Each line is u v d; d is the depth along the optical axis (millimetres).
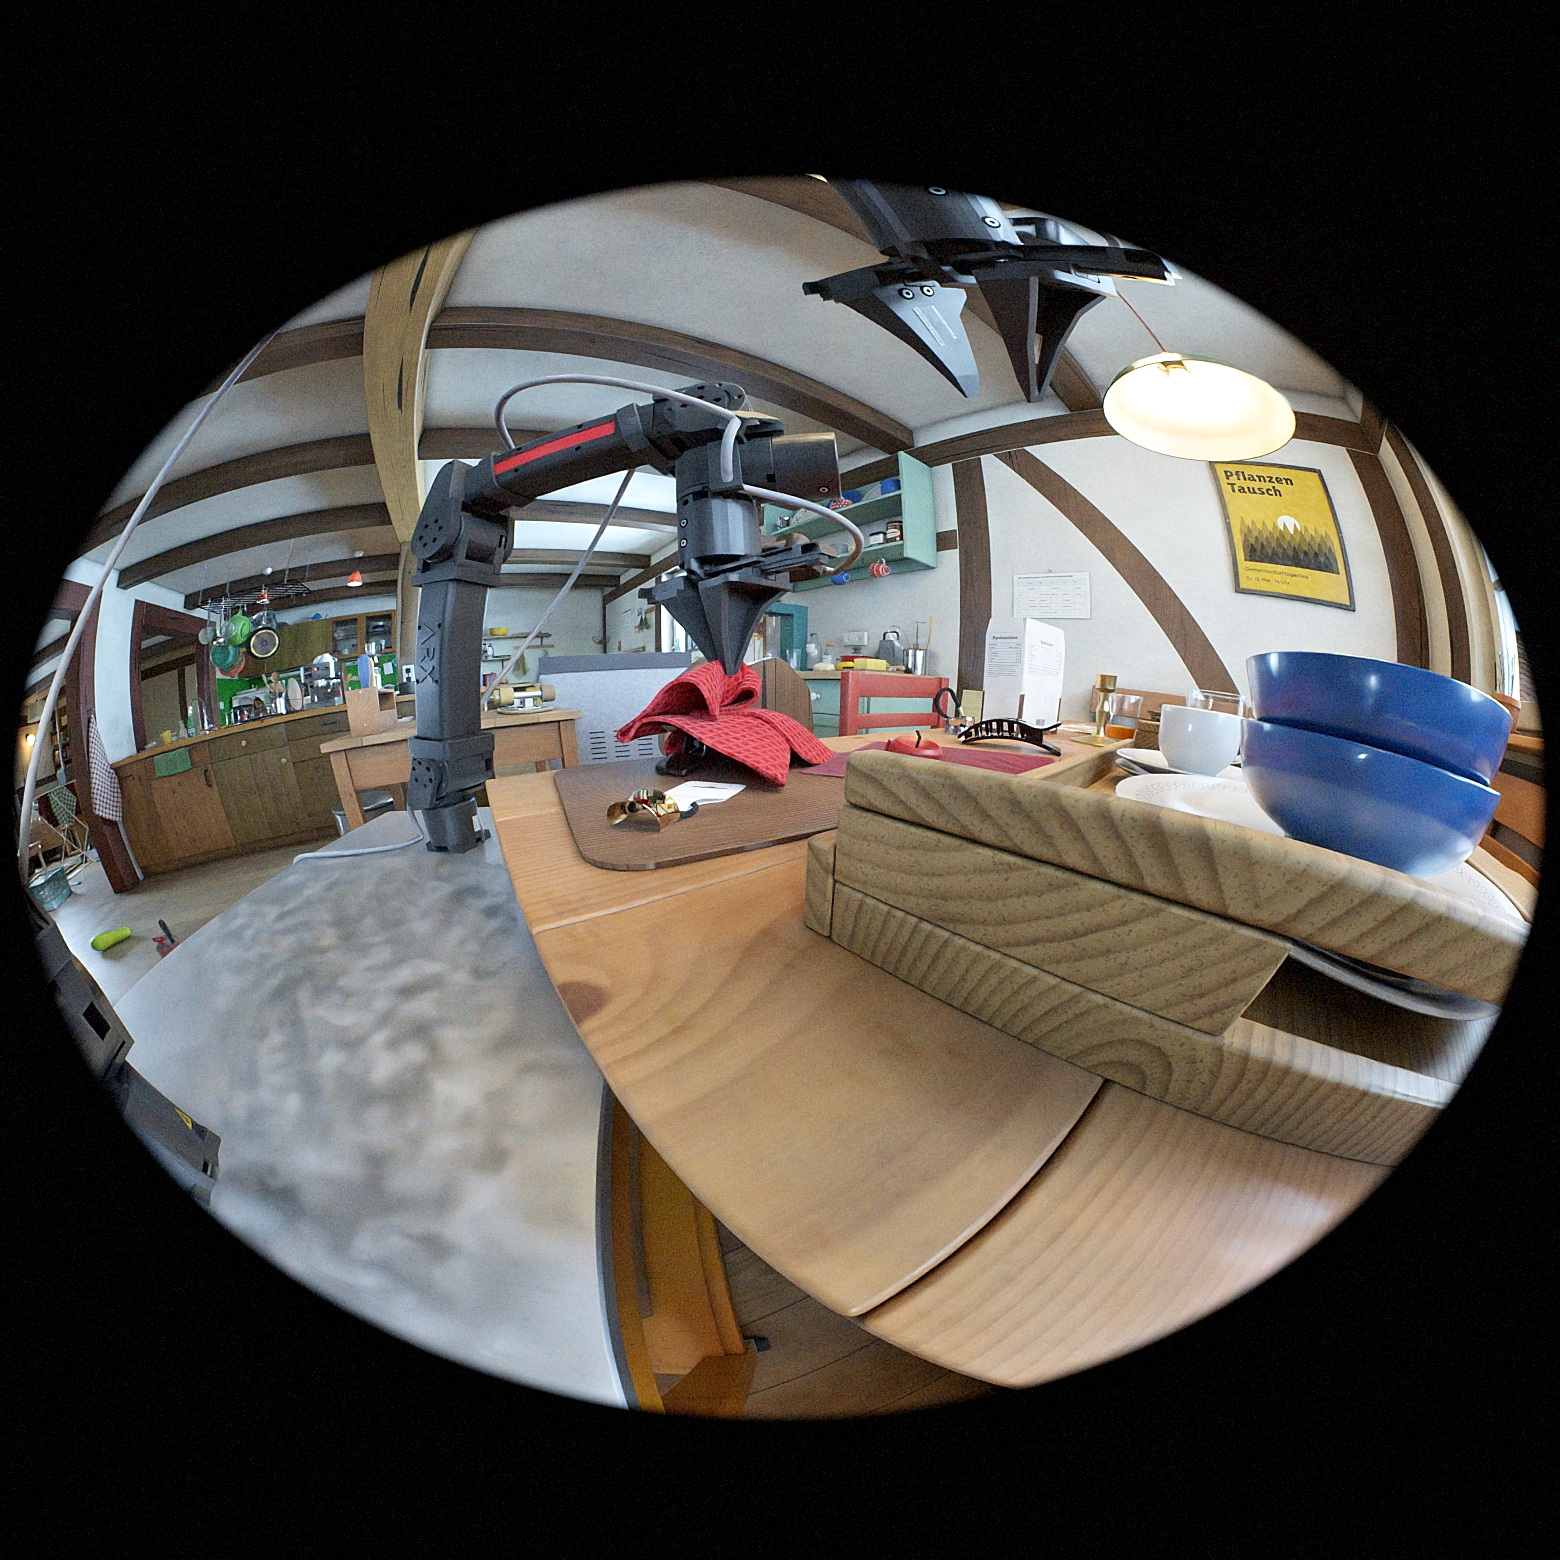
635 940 102
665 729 300
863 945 94
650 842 162
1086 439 836
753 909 120
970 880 69
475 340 347
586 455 217
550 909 115
